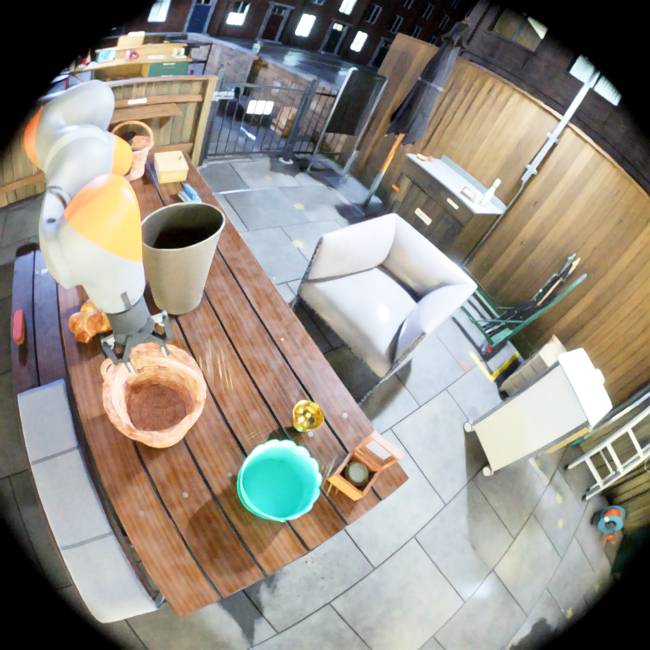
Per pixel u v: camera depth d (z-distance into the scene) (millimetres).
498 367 2670
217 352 987
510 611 1365
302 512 702
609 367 2186
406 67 2702
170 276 845
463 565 1529
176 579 572
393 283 1940
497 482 1963
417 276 1914
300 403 920
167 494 695
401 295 1899
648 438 1814
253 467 822
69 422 909
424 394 2199
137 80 1731
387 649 1111
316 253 1664
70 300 873
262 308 1148
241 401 925
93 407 735
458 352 2579
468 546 1616
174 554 610
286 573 1268
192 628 939
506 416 1822
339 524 805
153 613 914
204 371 935
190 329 997
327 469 893
